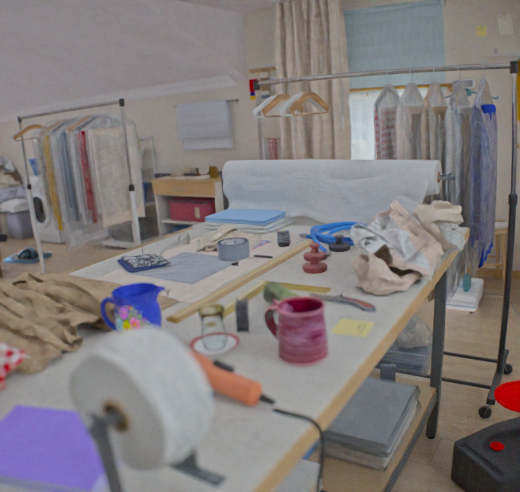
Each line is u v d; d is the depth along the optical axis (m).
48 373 0.907
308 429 0.702
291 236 1.813
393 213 1.419
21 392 0.838
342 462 1.512
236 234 1.747
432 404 1.817
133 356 0.494
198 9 3.835
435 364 1.857
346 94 3.750
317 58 3.750
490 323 2.952
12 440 0.666
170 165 5.296
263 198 2.041
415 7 3.523
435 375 1.868
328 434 1.534
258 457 0.647
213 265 1.528
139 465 0.513
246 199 2.092
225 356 0.945
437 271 1.331
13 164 7.039
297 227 1.951
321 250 1.588
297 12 3.751
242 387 0.761
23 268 4.945
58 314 1.203
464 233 1.694
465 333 2.859
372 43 3.781
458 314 3.132
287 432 0.698
